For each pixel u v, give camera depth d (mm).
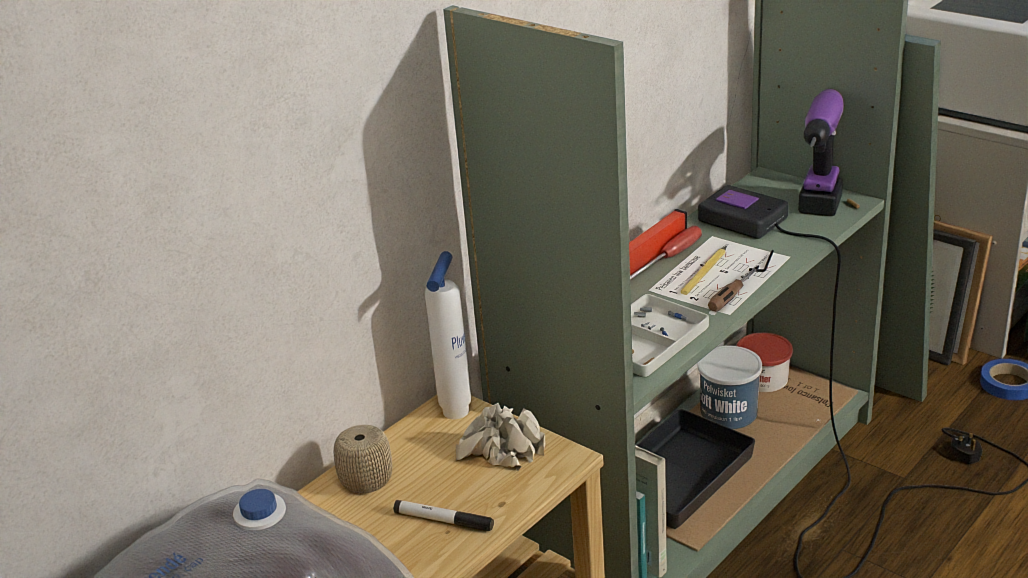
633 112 2129
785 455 2340
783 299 2537
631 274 2108
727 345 2627
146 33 1372
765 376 2489
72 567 1504
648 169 2215
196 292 1527
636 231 2243
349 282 1724
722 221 2221
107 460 1498
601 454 1748
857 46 2187
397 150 1722
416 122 1734
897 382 2600
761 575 2197
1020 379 2628
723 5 2248
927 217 2319
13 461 1399
